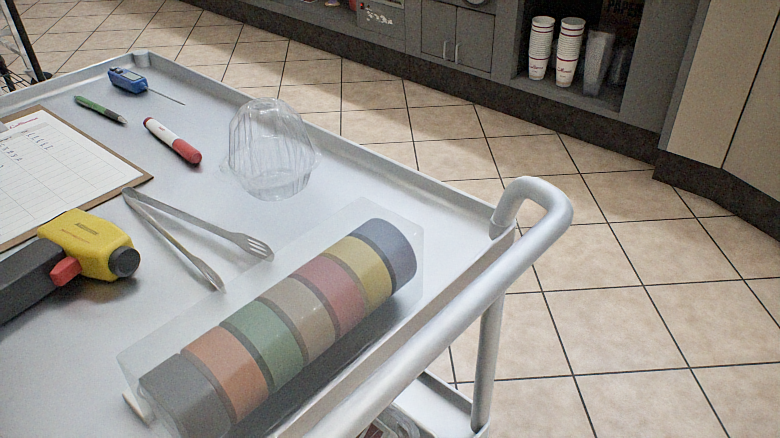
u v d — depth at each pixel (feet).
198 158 2.462
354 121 8.524
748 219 6.433
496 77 8.240
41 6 13.120
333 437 1.142
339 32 10.115
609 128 7.556
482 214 2.111
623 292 5.679
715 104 6.136
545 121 8.159
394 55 9.499
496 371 4.995
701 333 5.254
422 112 8.680
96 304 1.843
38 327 1.774
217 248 2.040
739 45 5.728
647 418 4.602
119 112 2.868
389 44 9.320
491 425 4.594
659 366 4.986
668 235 6.325
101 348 1.702
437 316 1.378
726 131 6.191
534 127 8.236
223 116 2.805
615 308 5.519
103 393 1.579
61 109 2.912
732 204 6.556
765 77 5.671
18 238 2.100
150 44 11.128
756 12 5.504
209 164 2.471
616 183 7.113
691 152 6.548
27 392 1.589
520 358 5.095
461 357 5.122
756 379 4.856
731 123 6.119
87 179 2.385
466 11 8.058
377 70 9.898
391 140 8.069
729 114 6.091
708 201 6.778
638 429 4.530
